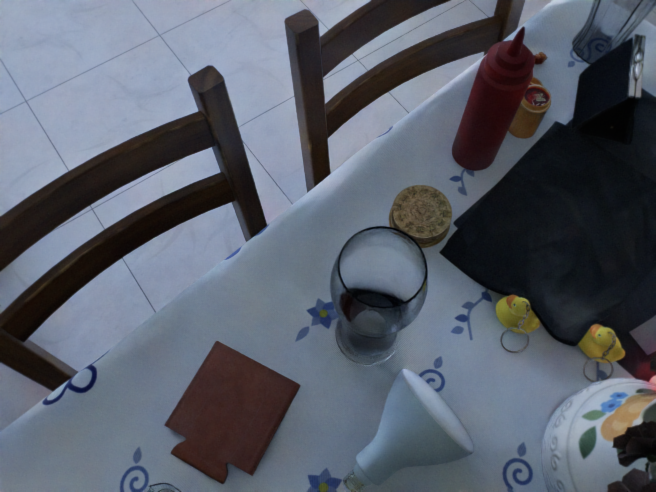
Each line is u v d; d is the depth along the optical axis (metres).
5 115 1.685
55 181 0.628
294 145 1.637
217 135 0.682
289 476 0.569
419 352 0.622
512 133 0.739
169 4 1.873
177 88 1.726
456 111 0.754
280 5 1.870
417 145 0.732
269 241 0.669
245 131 1.658
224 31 1.822
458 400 0.600
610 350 0.598
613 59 0.719
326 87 1.725
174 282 1.460
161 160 0.687
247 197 0.810
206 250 1.498
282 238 0.670
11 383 1.353
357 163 0.718
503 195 0.701
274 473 0.571
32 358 0.744
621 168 0.714
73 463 0.575
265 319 0.638
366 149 0.734
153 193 1.571
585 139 0.732
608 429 0.460
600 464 0.457
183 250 1.498
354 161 0.722
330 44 0.713
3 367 1.370
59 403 0.595
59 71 1.755
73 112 1.689
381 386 0.607
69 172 0.633
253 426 0.581
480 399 0.601
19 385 1.351
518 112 0.707
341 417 0.593
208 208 0.805
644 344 0.611
